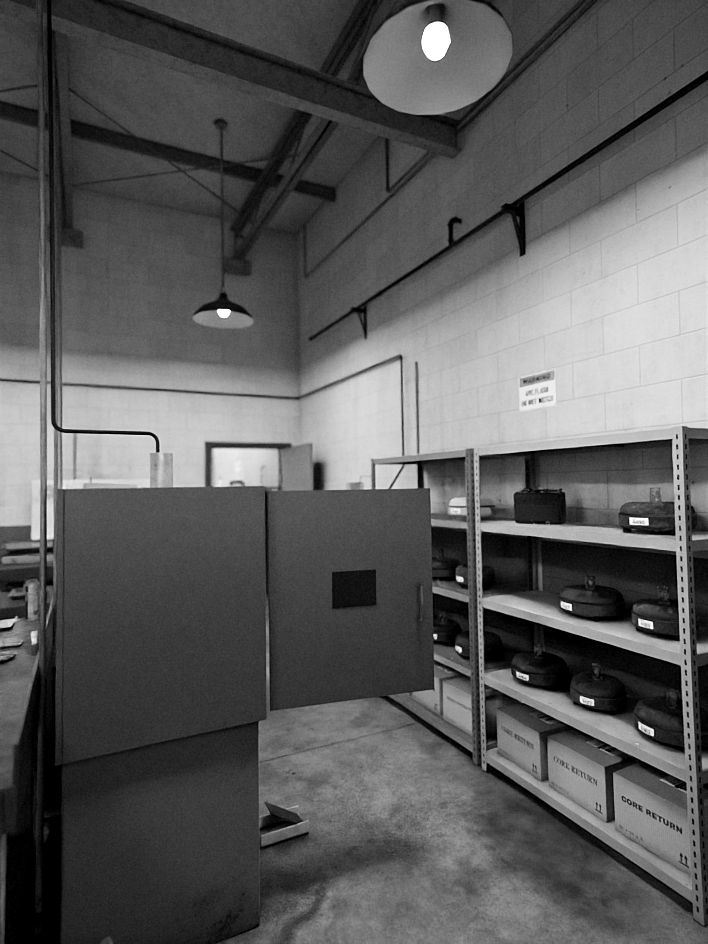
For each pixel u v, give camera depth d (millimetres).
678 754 2164
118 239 6020
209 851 1940
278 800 2798
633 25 2755
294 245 6945
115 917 1803
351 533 2153
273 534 2066
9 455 5497
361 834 2519
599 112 2926
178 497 1903
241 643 1984
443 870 2282
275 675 2050
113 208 6010
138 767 1846
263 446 6660
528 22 3390
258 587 2019
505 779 2963
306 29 3881
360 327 5397
